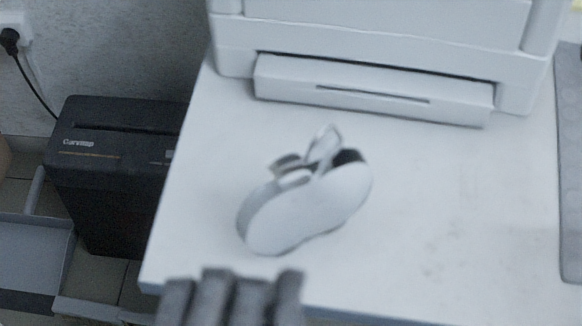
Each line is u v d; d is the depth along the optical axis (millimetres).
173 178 746
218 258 708
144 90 1416
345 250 708
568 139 750
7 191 1642
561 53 801
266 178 742
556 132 760
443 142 755
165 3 1178
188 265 706
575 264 691
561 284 688
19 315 1517
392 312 682
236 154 755
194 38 1254
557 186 732
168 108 1275
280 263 704
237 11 697
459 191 731
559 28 634
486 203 725
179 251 712
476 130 761
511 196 728
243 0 680
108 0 1186
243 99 784
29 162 1672
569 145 747
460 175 739
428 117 749
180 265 706
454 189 732
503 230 713
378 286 692
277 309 419
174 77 1366
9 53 1265
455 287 690
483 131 761
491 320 676
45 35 1290
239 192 737
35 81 1429
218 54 761
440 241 709
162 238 719
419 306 683
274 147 757
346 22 686
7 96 1489
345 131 763
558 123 759
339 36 705
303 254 707
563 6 606
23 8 1223
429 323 677
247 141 761
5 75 1419
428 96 719
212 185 741
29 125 1585
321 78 730
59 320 1509
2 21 1217
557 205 723
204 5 1172
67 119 1275
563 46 805
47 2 1203
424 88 722
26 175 1657
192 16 1201
